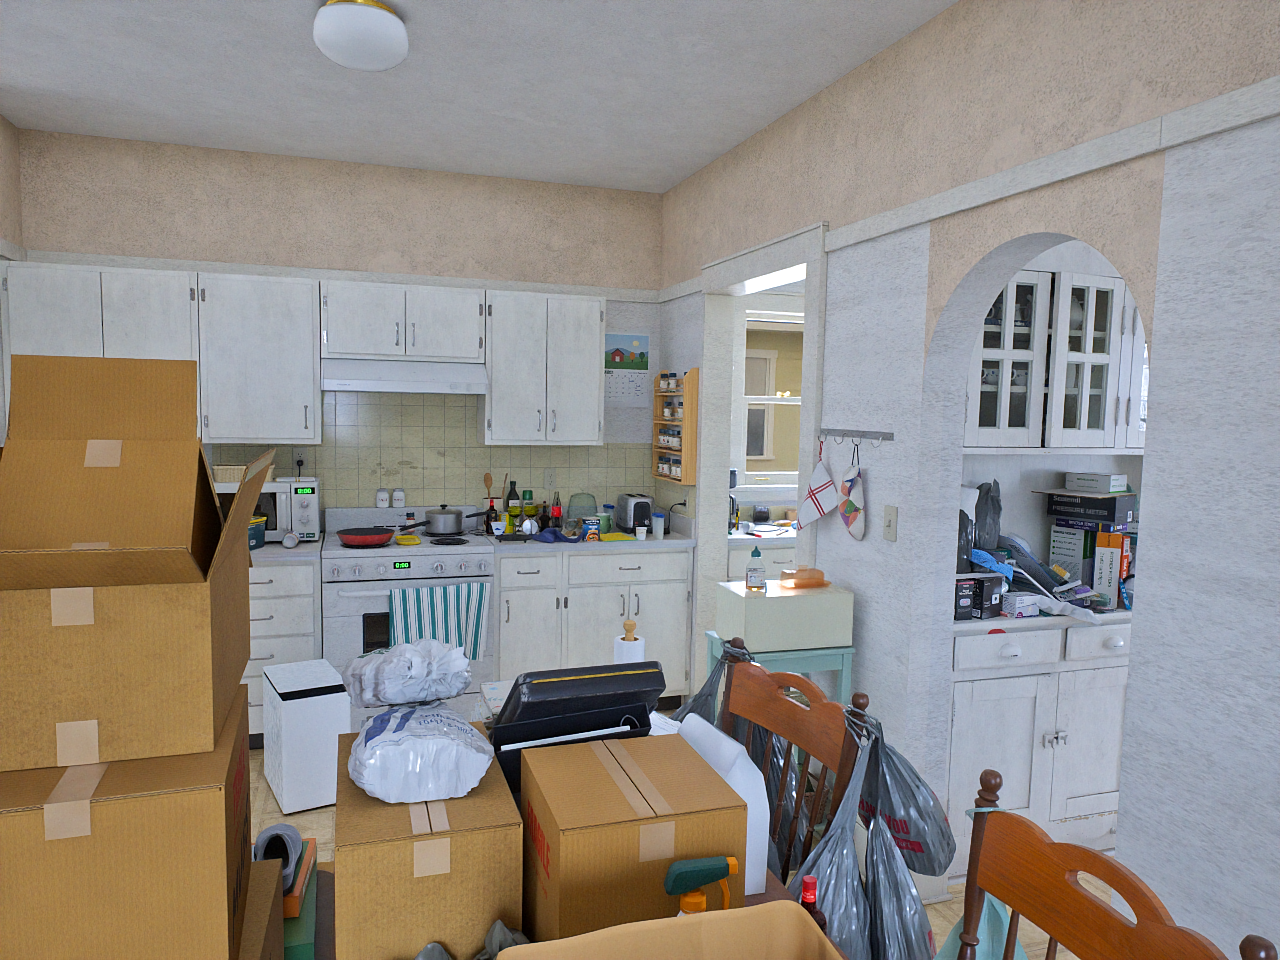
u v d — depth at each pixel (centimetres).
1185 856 185.0
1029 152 225.5
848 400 308.2
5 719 115.3
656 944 84.0
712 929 85.5
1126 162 197.5
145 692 120.3
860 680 302.6
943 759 284.1
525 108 350.8
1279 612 165.9
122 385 141.1
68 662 117.0
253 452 433.4
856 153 302.0
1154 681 191.8
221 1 261.3
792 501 530.8
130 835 110.6
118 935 111.2
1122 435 303.4
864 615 299.9
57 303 374.7
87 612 117.1
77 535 131.3
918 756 280.9
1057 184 216.7
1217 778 178.0
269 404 404.6
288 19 272.8
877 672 292.8
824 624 294.9
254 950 131.6
